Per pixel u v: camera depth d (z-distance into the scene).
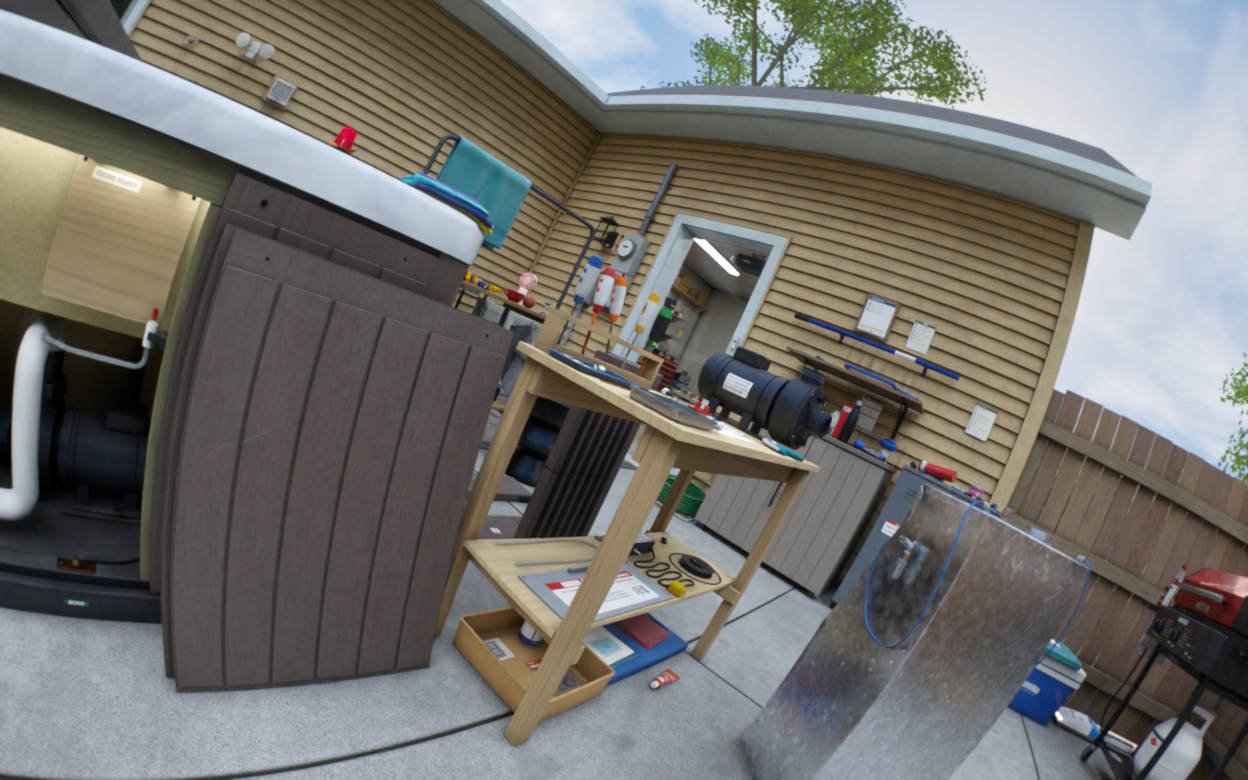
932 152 2.686
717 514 2.923
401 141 3.631
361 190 0.667
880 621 0.891
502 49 3.790
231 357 0.550
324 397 0.678
